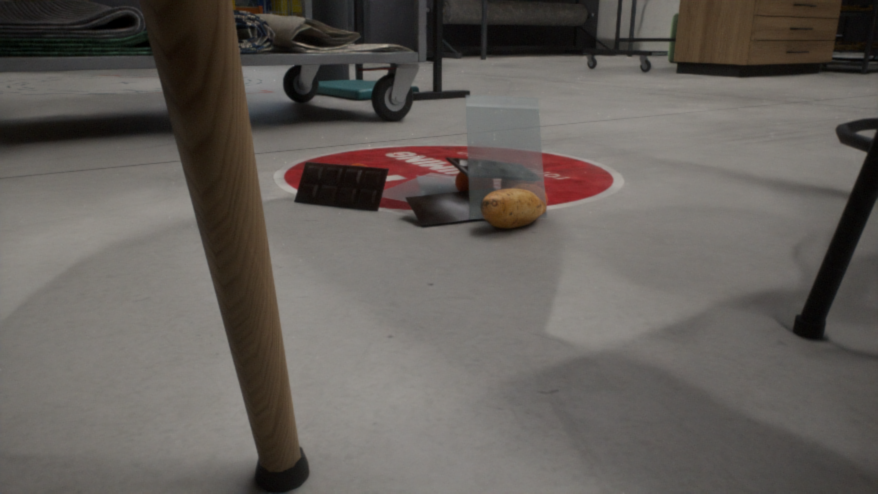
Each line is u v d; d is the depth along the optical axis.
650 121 1.886
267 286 0.299
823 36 4.122
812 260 0.737
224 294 0.293
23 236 0.801
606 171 1.199
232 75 0.247
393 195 1.012
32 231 0.821
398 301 0.617
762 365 0.502
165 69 0.239
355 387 0.467
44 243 0.775
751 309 0.605
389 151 1.381
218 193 0.264
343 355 0.513
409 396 0.457
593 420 0.430
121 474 0.374
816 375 0.488
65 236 0.802
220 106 0.247
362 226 0.852
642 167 1.239
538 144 1.484
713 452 0.398
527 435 0.413
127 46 1.511
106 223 0.857
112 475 0.373
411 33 6.607
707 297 0.631
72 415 0.430
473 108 2.168
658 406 0.446
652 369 0.495
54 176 1.128
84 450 0.395
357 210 0.928
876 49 4.254
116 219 0.875
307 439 0.408
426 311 0.595
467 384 0.473
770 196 1.026
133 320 0.572
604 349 0.526
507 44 7.309
